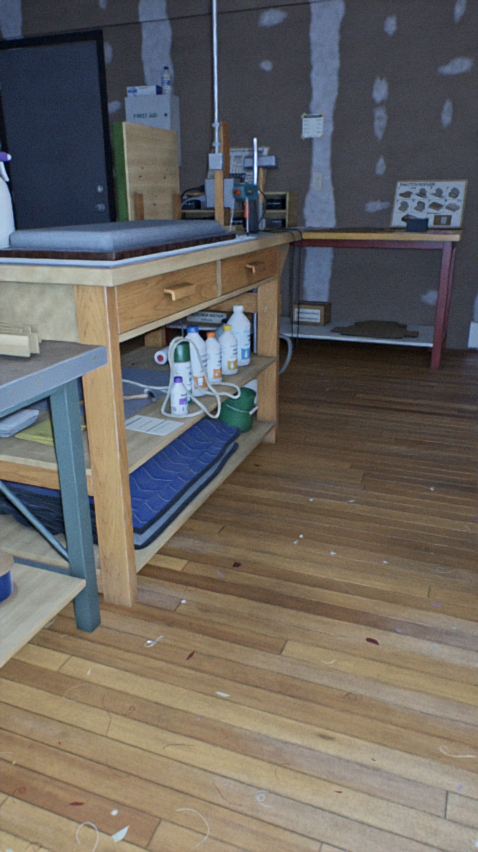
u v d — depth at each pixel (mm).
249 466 2521
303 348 4419
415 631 1567
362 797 1138
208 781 1172
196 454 2188
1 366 1210
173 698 1366
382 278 4398
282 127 4309
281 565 1849
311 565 1848
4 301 1497
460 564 1846
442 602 1676
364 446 2708
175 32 4359
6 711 1336
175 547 1949
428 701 1351
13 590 1462
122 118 4700
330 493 2288
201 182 4642
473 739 1257
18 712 1333
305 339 4690
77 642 1539
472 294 4219
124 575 1634
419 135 4022
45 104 4888
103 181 4925
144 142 2357
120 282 1369
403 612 1638
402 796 1139
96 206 4948
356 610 1647
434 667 1448
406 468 2489
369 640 1534
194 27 4302
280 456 2614
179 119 4538
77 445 1413
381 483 2363
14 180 5212
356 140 4167
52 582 1502
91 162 4908
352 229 4048
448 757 1217
